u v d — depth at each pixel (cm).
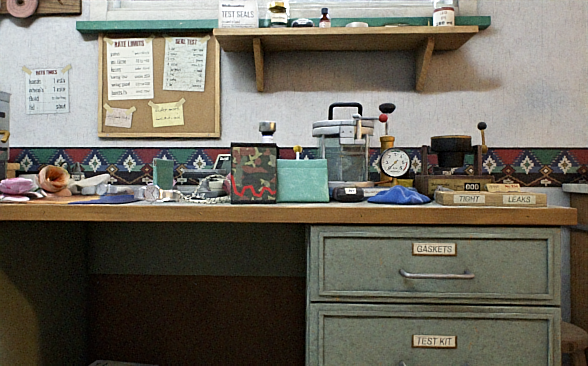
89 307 145.4
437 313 85.1
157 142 148.6
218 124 146.1
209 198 106.4
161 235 144.1
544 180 142.8
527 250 84.9
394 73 145.4
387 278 86.0
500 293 84.8
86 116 149.8
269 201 92.6
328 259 86.5
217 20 143.7
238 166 91.1
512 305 85.6
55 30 150.7
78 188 120.1
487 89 144.0
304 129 146.5
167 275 144.4
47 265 121.9
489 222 84.7
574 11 143.1
